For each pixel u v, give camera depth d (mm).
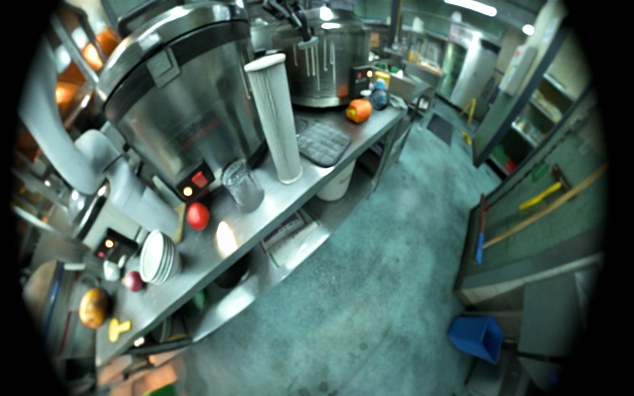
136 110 98
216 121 220
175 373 377
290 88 476
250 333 699
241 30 177
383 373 468
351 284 861
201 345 587
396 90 576
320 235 880
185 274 231
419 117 1963
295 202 327
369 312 734
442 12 1330
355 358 570
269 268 789
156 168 189
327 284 882
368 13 2991
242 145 303
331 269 936
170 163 194
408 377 400
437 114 2087
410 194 1177
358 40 315
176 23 74
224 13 123
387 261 905
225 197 345
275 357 608
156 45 61
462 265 691
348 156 382
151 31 55
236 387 444
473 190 1066
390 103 544
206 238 283
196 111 178
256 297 692
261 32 495
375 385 430
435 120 1929
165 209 255
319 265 960
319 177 349
